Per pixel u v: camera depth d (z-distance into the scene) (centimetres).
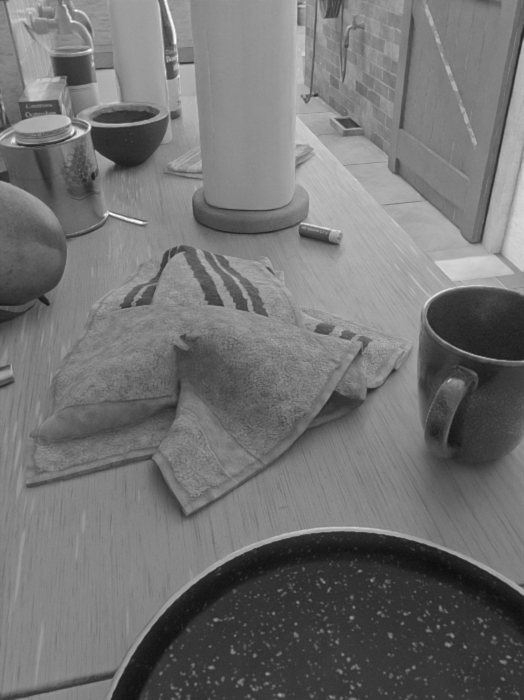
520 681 29.2
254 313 50.0
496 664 29.9
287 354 45.1
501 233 260.2
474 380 35.2
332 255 66.8
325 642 30.9
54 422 43.3
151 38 89.7
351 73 409.8
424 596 32.8
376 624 31.6
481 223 267.1
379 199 315.5
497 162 258.1
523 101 228.6
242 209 71.4
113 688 27.2
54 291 61.6
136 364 43.5
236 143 67.0
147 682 29.1
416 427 44.7
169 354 44.0
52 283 56.2
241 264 60.6
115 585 34.7
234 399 44.6
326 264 65.1
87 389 43.7
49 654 31.5
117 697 27.2
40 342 54.4
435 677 29.5
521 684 29.1
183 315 46.5
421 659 30.2
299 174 86.9
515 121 233.9
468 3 251.4
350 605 32.5
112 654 31.5
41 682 30.4
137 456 42.2
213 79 63.7
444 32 273.2
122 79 92.0
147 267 63.1
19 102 90.5
